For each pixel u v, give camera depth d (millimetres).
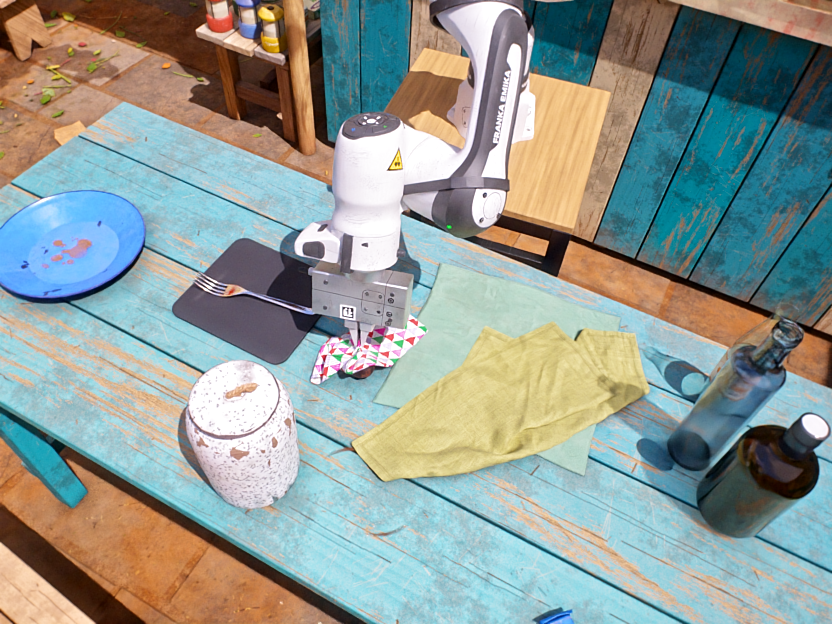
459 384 938
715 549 815
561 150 1345
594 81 1734
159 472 837
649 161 1818
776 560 811
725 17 1483
